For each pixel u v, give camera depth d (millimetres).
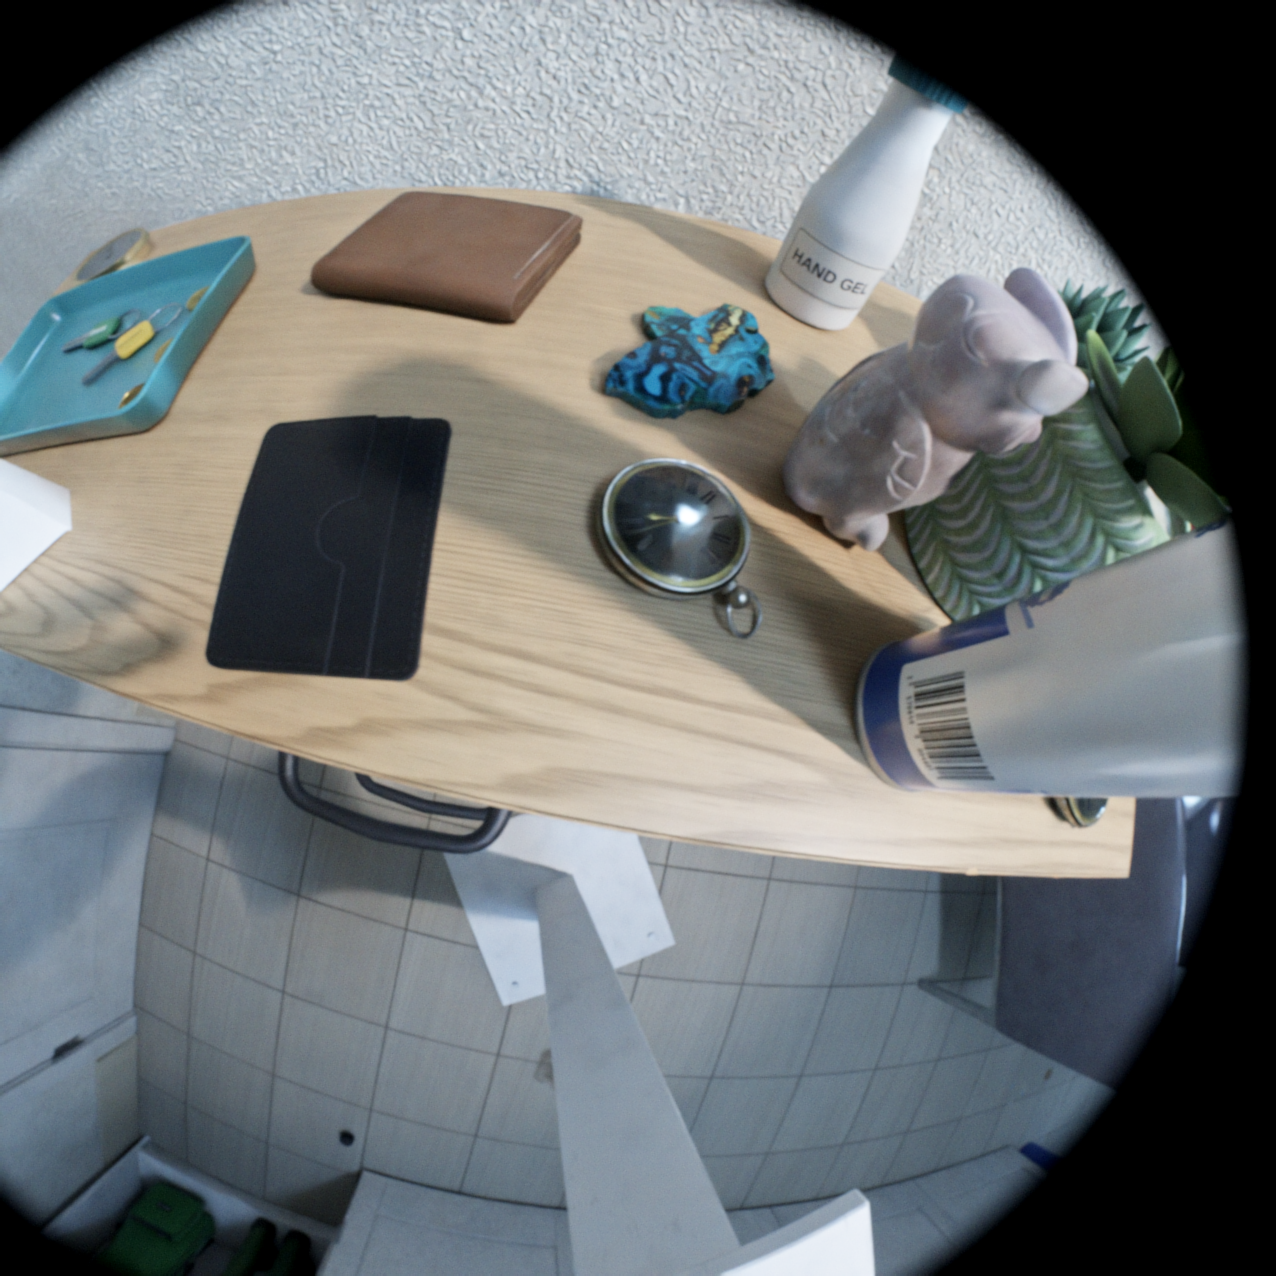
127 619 138
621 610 134
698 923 972
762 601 134
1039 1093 733
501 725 128
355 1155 844
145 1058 887
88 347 168
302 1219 768
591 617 134
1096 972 391
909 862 116
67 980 697
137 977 942
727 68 100
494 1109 881
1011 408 60
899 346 81
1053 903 531
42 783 669
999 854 115
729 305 156
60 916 702
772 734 126
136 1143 793
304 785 1053
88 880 796
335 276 153
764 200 166
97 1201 531
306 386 156
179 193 188
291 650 129
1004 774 75
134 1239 494
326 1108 877
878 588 135
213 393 158
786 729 126
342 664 129
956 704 85
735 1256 96
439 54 115
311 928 983
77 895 759
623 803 124
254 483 141
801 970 933
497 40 107
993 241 120
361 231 156
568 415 149
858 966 924
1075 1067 358
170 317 170
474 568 138
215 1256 627
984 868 114
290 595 132
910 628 132
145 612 138
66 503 147
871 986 909
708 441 147
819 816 121
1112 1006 332
